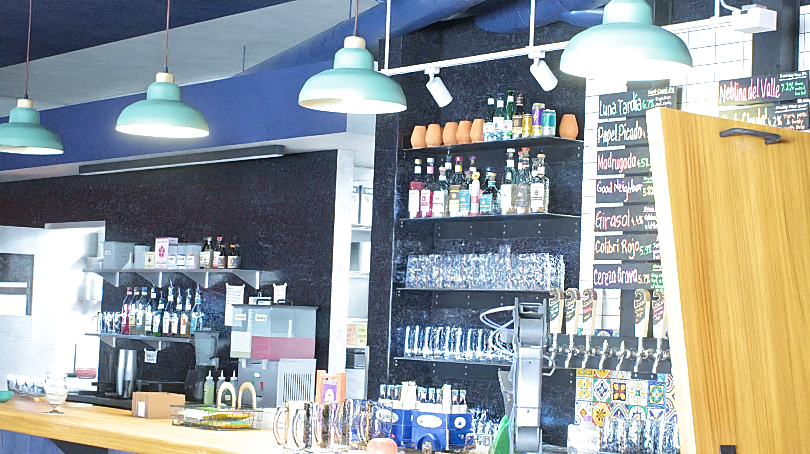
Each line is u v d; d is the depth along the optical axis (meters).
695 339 3.365
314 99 5.256
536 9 7.461
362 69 5.055
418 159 8.030
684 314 3.359
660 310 6.676
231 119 9.272
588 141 7.369
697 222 3.445
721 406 3.376
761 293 3.538
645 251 6.903
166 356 10.564
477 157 7.967
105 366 11.198
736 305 3.474
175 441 4.875
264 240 9.758
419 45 8.156
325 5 9.342
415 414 4.722
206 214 10.298
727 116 6.601
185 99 9.690
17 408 6.117
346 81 4.988
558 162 7.516
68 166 11.065
